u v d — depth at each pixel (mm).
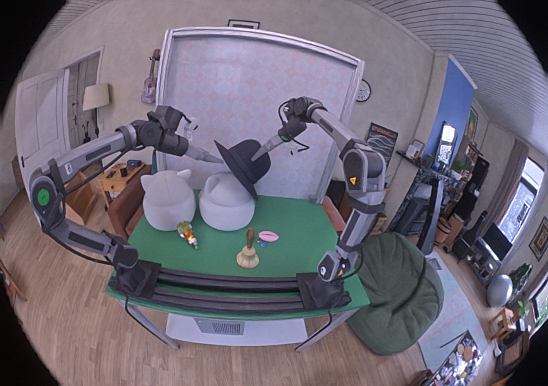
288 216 914
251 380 774
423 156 1957
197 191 931
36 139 581
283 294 545
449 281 1738
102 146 217
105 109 1269
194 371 724
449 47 977
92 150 196
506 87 619
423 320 955
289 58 658
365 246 1685
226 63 632
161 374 602
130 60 1074
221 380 724
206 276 497
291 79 715
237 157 645
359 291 592
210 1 937
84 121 2196
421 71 1541
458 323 1103
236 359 895
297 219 907
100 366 354
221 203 682
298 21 1212
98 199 1748
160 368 639
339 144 401
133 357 604
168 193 599
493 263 1812
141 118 1480
